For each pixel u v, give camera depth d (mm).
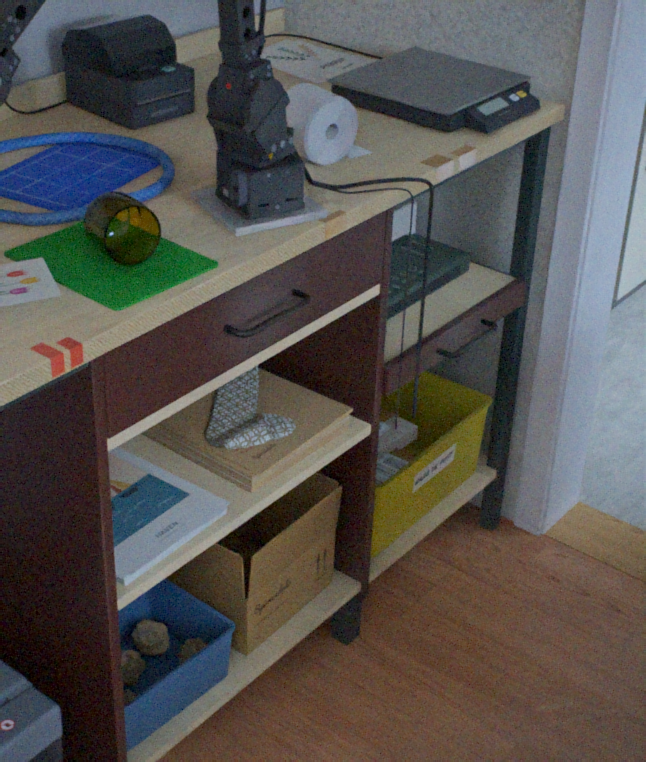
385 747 2131
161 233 1696
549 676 2284
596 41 2124
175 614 2093
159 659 2075
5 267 1587
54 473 1639
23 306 1511
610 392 3125
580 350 2446
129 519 1829
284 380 2131
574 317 2378
